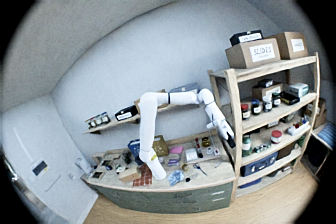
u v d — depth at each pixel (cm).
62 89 120.8
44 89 103.3
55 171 102.1
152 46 87.9
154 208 93.7
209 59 85.3
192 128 112.2
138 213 114.6
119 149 138.3
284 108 48.3
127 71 99.5
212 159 80.1
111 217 108.3
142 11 72.0
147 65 95.1
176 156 101.0
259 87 72.9
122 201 100.7
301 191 36.3
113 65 98.9
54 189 83.8
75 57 93.0
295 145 67.2
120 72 100.8
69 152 144.2
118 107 115.7
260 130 85.2
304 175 48.0
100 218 104.5
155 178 82.1
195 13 70.6
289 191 50.8
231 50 58.4
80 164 139.8
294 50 32.9
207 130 110.6
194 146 100.4
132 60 94.9
